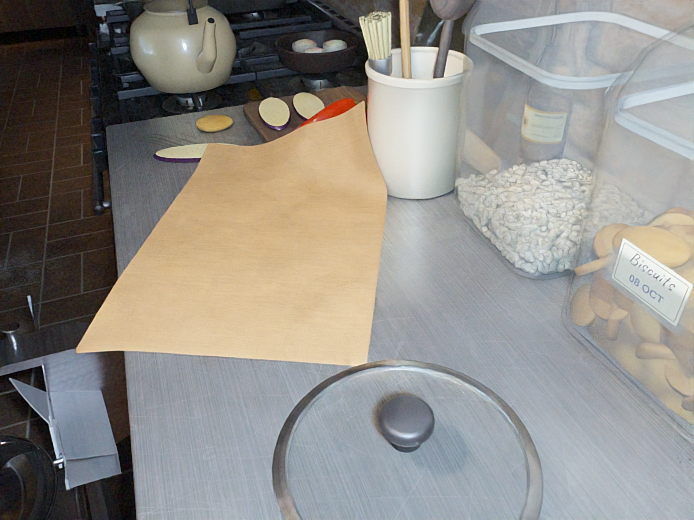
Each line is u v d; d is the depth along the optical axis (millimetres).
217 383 485
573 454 421
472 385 459
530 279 586
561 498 394
